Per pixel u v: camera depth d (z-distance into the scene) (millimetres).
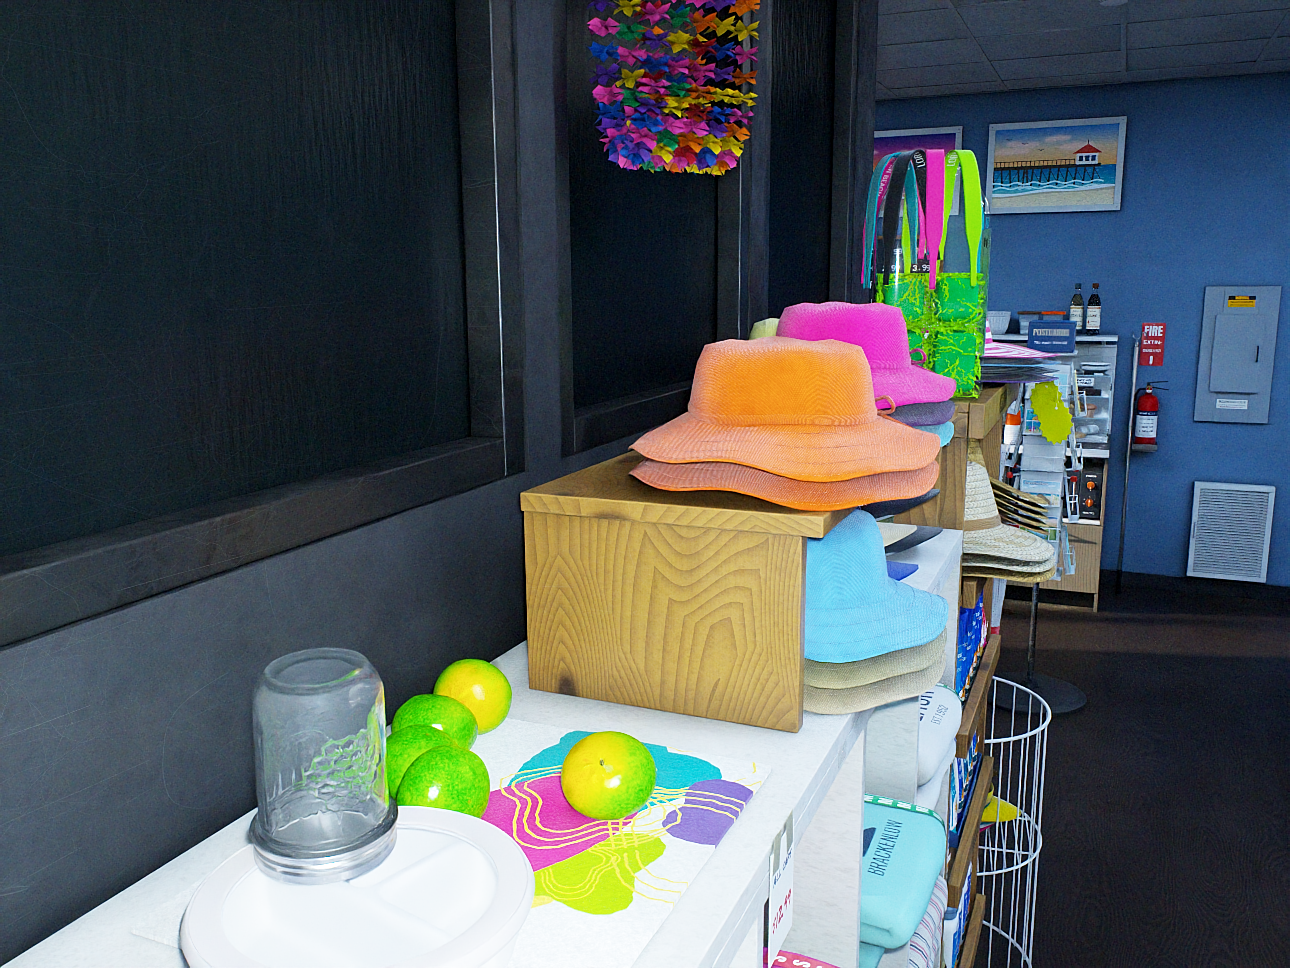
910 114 6420
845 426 1019
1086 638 5507
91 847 732
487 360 1193
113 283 775
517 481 1226
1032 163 6184
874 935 1192
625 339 1589
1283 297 5822
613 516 1016
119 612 739
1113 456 6305
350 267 1012
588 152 1439
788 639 973
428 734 848
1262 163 5752
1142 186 5998
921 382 1289
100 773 734
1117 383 6227
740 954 795
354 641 976
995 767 4091
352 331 1021
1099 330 6216
